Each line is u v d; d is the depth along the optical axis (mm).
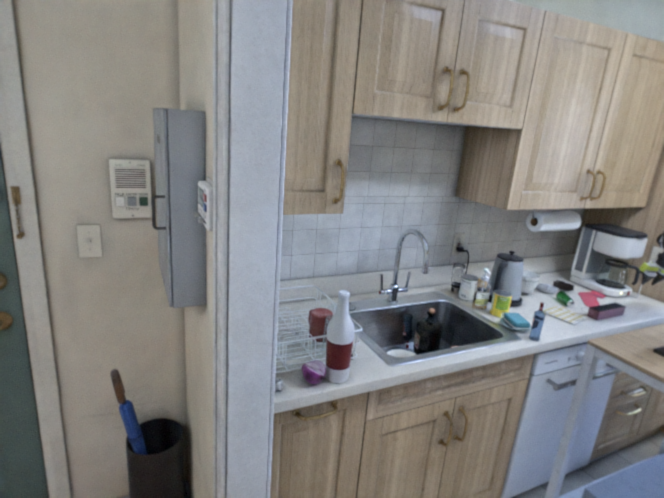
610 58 1797
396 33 1355
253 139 812
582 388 1676
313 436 1326
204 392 1274
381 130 1789
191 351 1510
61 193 1370
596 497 1778
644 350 1596
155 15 1341
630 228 2300
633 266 2173
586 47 1730
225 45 750
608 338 1671
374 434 1439
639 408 2172
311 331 1473
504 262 1920
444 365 1431
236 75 767
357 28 1295
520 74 1615
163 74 1397
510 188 1769
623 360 1528
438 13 1404
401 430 1503
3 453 1522
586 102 1813
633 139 2020
